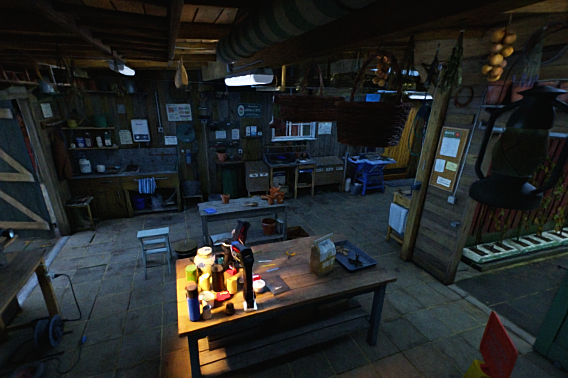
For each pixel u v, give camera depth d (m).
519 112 0.587
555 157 4.426
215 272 2.114
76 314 3.044
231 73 2.947
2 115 3.822
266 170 5.972
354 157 6.817
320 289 2.253
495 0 0.598
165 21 1.073
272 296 2.162
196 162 5.799
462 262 4.131
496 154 3.952
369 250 4.365
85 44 2.513
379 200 6.453
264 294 2.182
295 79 3.399
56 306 2.787
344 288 2.274
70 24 1.117
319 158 6.687
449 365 2.580
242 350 2.361
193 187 5.616
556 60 2.445
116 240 4.492
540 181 4.523
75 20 1.192
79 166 4.865
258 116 6.002
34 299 3.258
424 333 2.896
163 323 2.925
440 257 3.646
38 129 4.006
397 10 0.828
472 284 3.664
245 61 2.392
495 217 3.902
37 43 2.414
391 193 6.934
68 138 4.976
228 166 6.094
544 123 0.566
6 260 2.350
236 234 2.362
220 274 2.134
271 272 2.447
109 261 3.954
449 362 2.607
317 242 2.332
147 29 1.282
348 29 1.044
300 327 2.599
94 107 4.955
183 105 5.420
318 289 2.253
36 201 4.292
